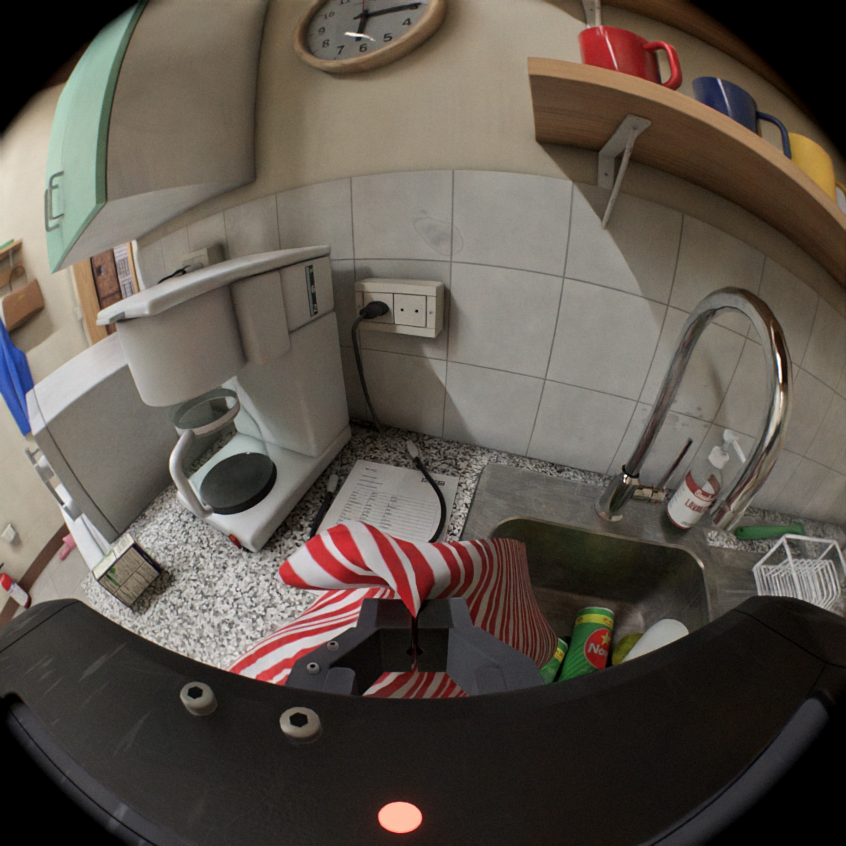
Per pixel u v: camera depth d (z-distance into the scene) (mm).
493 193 311
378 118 290
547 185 281
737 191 137
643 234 266
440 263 391
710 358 304
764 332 111
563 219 300
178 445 282
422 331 417
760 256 188
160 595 286
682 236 241
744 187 118
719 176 134
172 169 241
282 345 336
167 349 228
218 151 293
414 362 496
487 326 420
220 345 273
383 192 352
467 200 328
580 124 169
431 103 259
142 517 383
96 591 253
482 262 371
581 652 337
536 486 464
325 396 447
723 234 207
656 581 386
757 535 304
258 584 328
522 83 206
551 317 379
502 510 429
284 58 224
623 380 383
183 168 257
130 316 188
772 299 206
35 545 795
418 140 300
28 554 720
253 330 293
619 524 393
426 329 413
